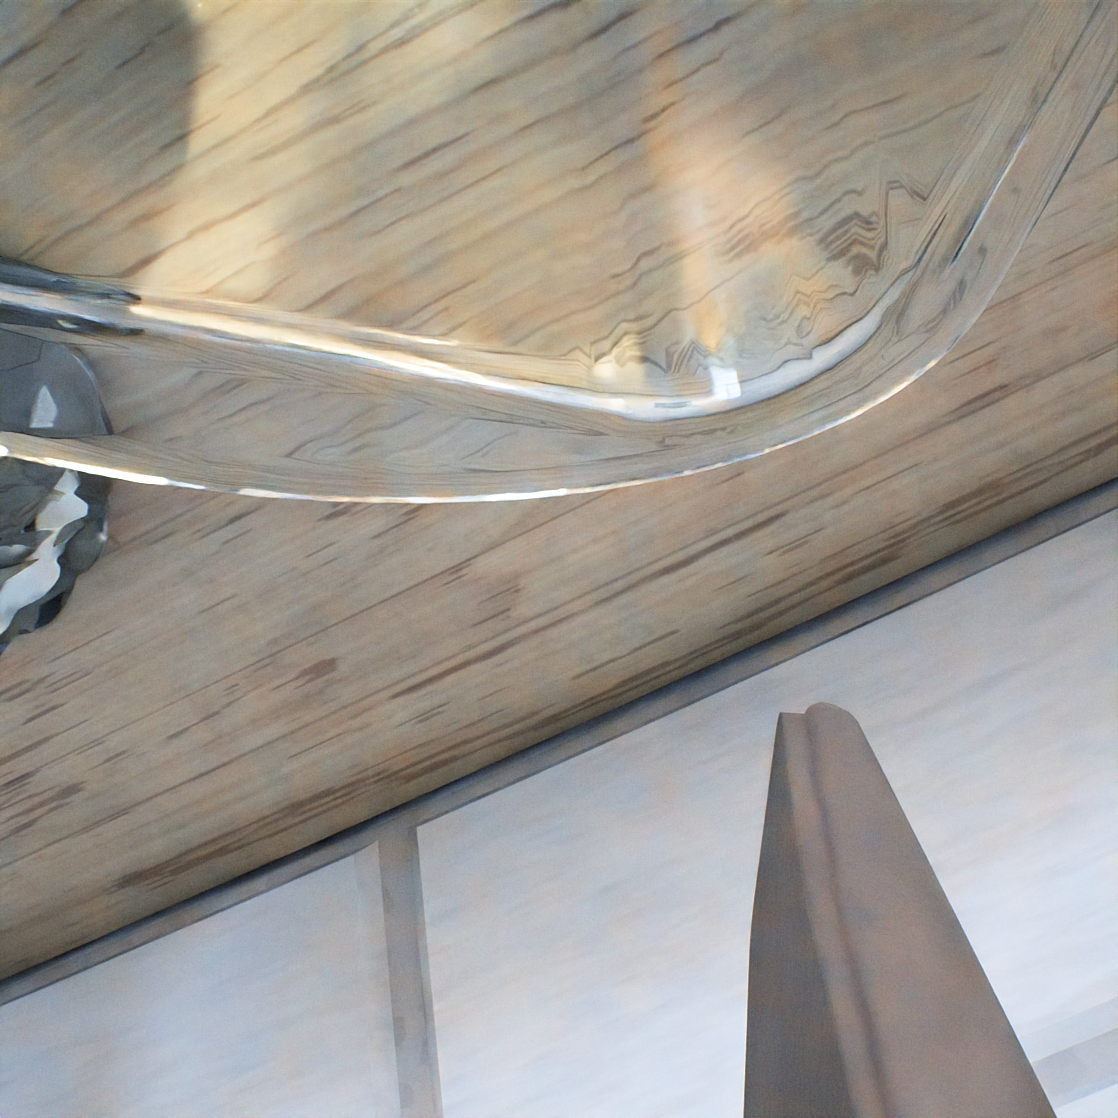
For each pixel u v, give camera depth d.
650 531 0.308
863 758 0.093
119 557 0.301
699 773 0.315
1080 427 0.303
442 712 0.329
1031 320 0.289
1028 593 0.304
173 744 0.328
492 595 0.313
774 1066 0.091
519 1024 0.306
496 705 0.329
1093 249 0.282
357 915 0.331
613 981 0.302
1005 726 0.294
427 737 0.332
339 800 0.340
